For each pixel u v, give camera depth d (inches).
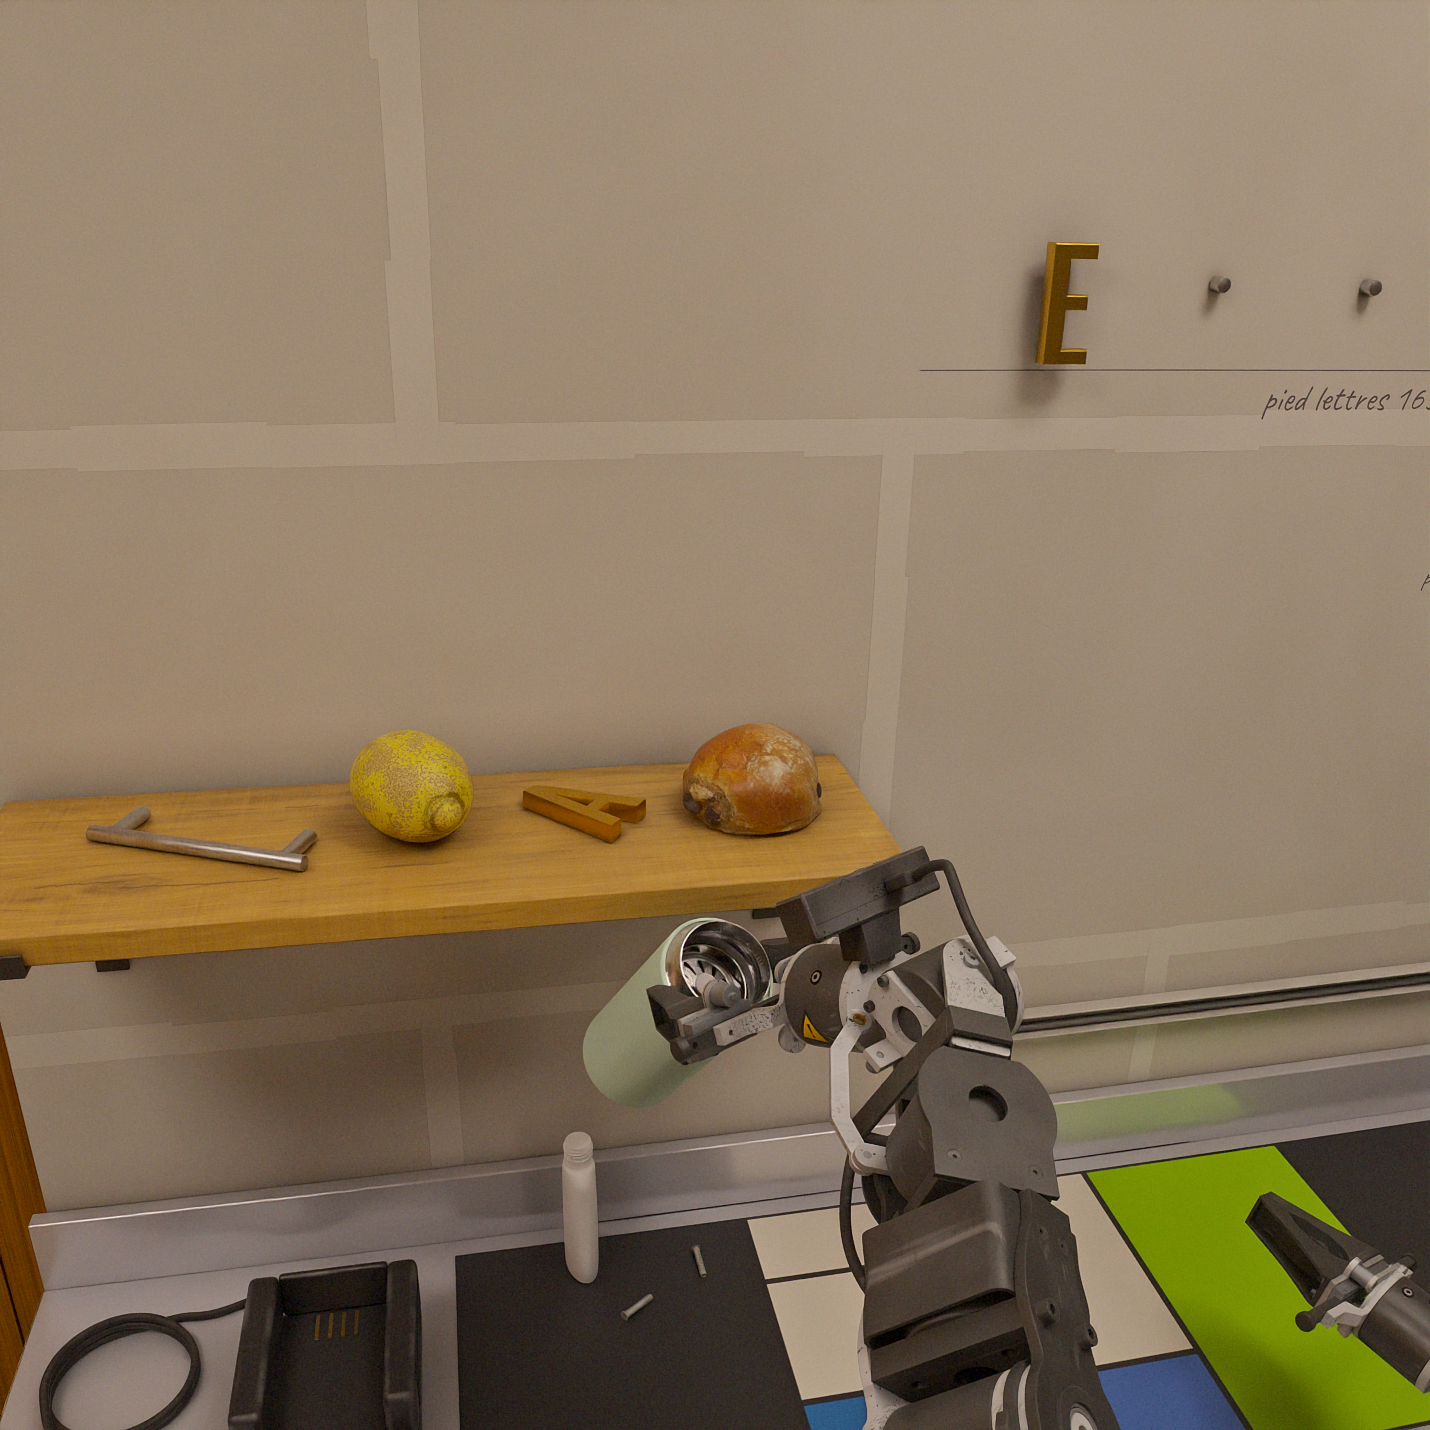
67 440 33.55
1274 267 38.38
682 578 38.40
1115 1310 42.88
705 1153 46.08
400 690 37.97
